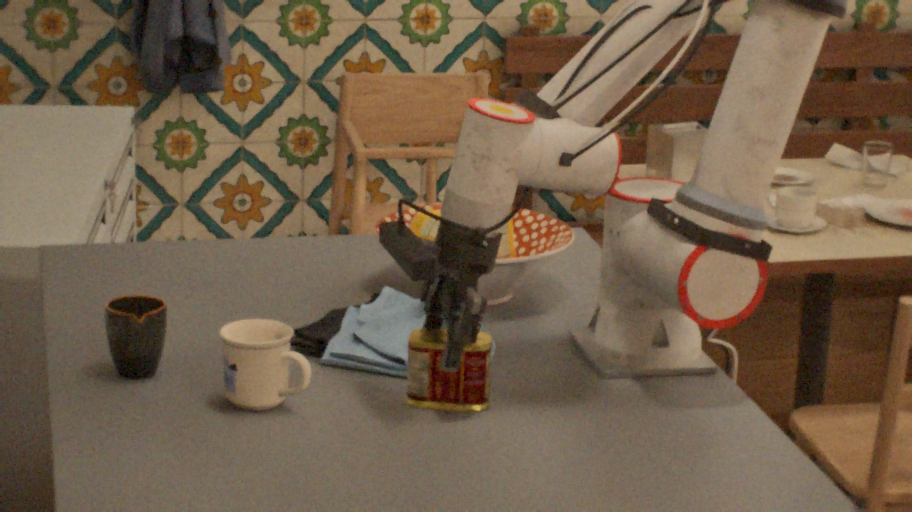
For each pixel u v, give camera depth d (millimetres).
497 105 2253
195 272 2802
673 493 2108
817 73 4751
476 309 2246
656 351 2445
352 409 2314
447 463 2168
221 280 2770
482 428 2270
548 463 2177
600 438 2251
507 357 2502
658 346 2458
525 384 2411
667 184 2482
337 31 4440
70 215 3266
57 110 3998
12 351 3142
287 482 2105
